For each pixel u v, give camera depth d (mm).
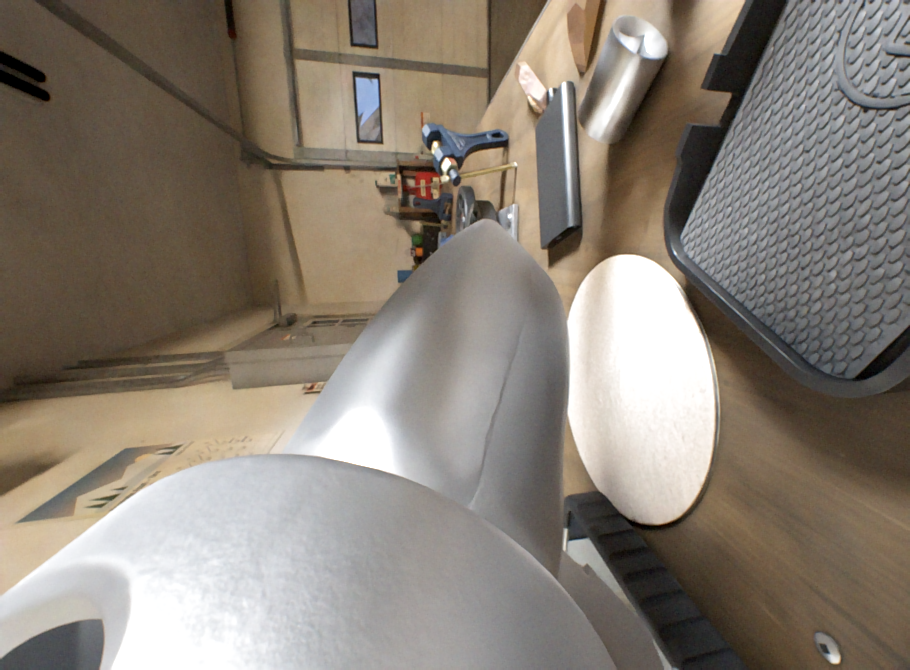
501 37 3058
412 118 3386
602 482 248
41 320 1427
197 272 2519
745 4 115
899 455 99
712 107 152
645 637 63
